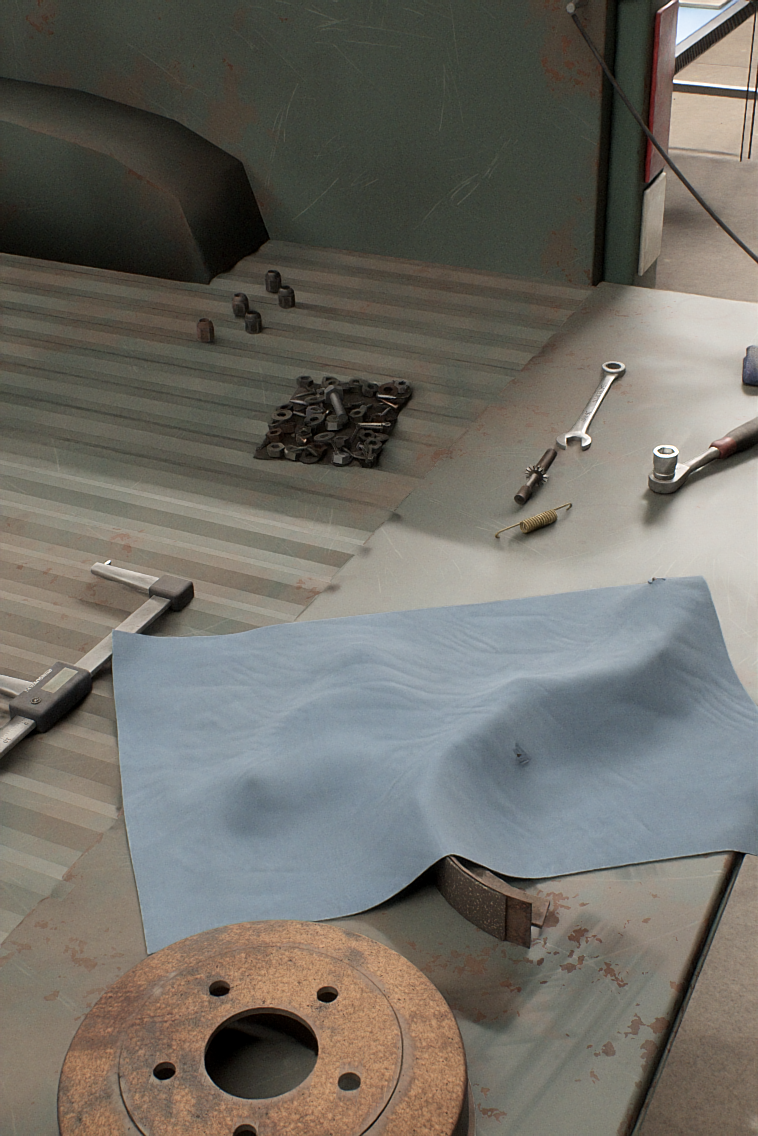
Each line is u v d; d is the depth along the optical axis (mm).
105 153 2073
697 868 1103
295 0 2028
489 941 1048
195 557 1486
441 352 1897
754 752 1209
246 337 1944
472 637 1356
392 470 1639
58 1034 989
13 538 1540
